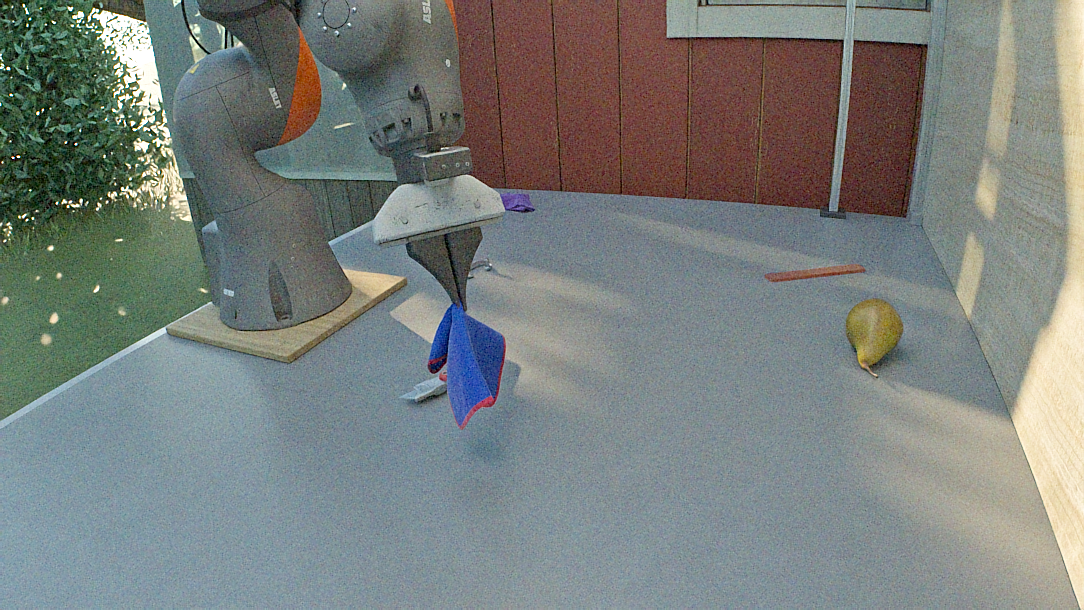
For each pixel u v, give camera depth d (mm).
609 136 1783
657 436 674
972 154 908
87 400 809
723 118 1618
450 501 600
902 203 1500
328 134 4244
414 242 580
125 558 531
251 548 547
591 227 1376
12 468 660
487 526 566
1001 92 760
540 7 1697
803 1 1433
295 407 771
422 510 590
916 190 1281
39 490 622
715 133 1646
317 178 2854
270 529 570
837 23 1373
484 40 1816
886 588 456
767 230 1294
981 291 815
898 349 803
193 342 966
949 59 1078
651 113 1699
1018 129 690
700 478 606
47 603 472
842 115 1272
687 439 665
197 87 810
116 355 946
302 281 967
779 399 720
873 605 444
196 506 602
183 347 951
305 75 883
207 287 3235
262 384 829
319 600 491
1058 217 557
